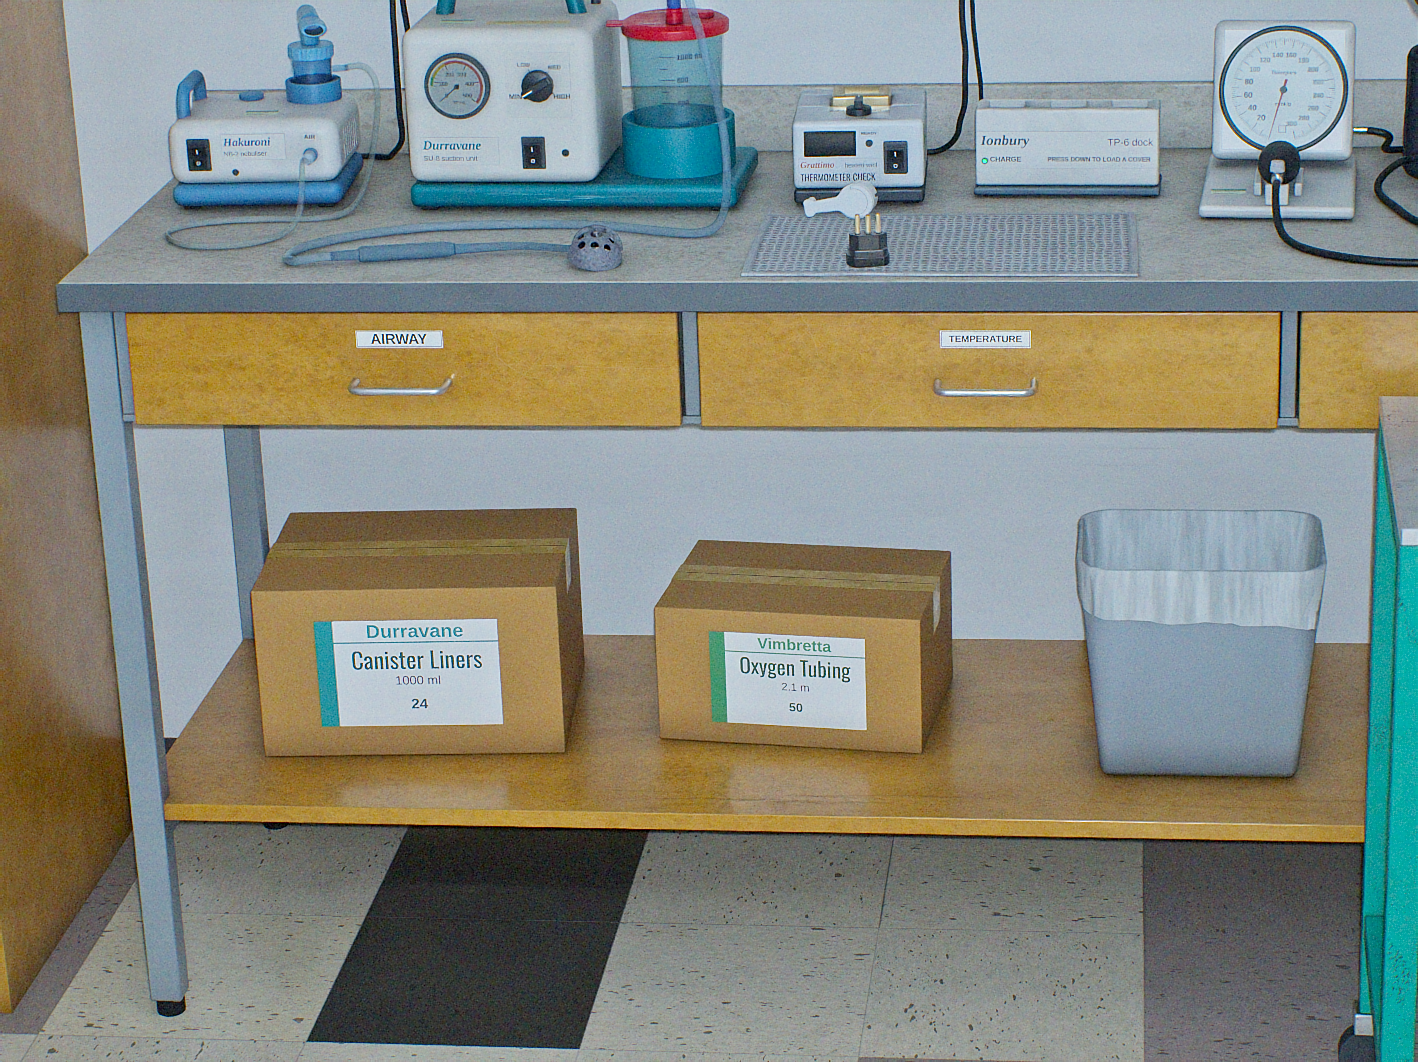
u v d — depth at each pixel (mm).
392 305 3393
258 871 4090
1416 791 2997
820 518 4028
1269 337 3303
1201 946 3815
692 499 4040
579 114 3585
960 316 3334
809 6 3815
